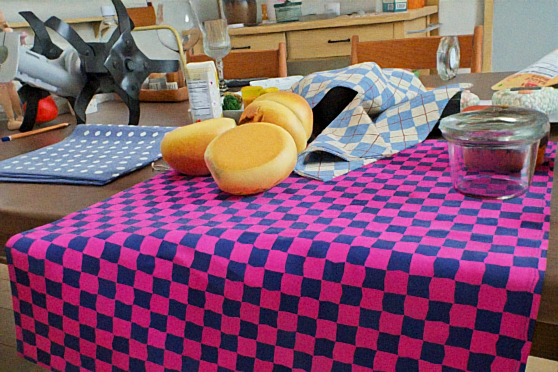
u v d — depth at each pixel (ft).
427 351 1.225
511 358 1.150
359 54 5.518
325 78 2.394
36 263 1.493
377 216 1.454
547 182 1.572
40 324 1.564
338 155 1.914
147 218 1.614
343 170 1.838
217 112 2.773
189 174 1.958
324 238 1.339
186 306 1.437
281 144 1.674
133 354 1.503
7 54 2.646
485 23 10.218
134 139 2.610
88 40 9.446
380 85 2.422
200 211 1.631
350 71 2.470
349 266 1.267
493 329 1.147
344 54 9.697
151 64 2.969
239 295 1.379
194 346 1.458
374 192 1.637
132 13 10.088
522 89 2.218
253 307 1.374
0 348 5.536
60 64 2.861
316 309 1.316
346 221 1.440
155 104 3.864
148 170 2.165
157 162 2.273
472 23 10.438
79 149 2.578
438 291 1.180
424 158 1.923
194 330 1.448
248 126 1.724
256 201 1.665
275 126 1.727
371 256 1.251
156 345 1.482
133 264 1.448
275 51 5.766
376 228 1.379
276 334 1.374
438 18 10.658
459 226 1.343
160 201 1.761
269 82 4.071
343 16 10.580
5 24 3.393
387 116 2.324
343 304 1.286
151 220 1.589
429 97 2.286
